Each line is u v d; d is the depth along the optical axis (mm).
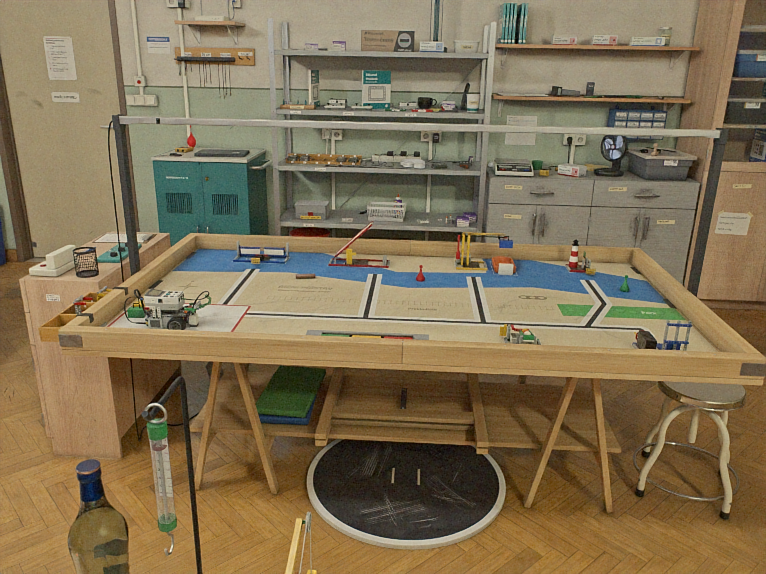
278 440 2805
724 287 4320
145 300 2107
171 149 4795
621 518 2363
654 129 2222
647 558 2175
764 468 2674
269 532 2261
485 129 2256
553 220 4215
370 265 2833
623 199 4144
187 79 4625
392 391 2759
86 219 5129
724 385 2399
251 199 4382
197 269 2763
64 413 2608
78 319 2053
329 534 2257
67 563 2109
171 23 4509
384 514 2334
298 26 4463
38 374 2559
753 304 4408
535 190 4160
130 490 2467
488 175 4278
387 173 4753
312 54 4074
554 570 2115
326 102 4616
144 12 4496
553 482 2558
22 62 4766
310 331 2156
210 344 1955
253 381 2823
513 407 2648
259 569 2097
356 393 2737
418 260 2943
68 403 2592
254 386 2780
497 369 1923
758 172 4073
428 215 4702
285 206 4881
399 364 1938
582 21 4342
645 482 2569
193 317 2141
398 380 2854
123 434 2676
